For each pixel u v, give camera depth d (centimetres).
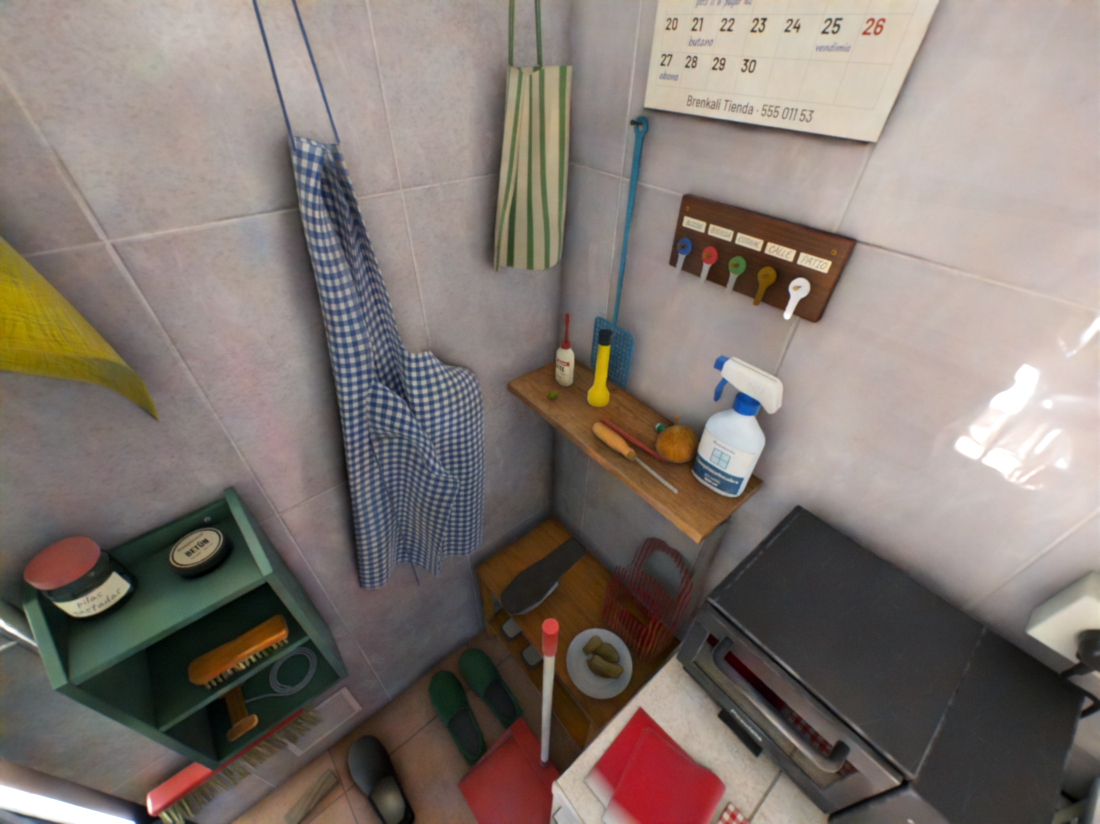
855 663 49.6
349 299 59.7
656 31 56.3
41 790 76.6
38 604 55.6
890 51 41.2
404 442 78.8
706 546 91.6
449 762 127.5
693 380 76.3
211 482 67.3
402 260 68.6
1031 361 43.3
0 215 41.8
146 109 44.1
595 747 60.1
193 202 49.8
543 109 63.2
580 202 79.4
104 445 56.3
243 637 72.2
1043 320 41.5
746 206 57.7
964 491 52.1
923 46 40.3
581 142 73.8
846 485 62.9
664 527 100.1
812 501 68.2
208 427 63.0
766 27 47.5
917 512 57.1
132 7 40.5
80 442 54.5
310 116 52.5
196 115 46.5
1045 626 47.9
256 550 64.9
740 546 84.1
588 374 95.1
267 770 115.5
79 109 41.5
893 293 49.5
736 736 58.6
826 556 59.6
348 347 62.1
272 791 122.2
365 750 125.4
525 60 65.0
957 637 52.0
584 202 78.6
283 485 75.5
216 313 56.6
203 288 54.4
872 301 51.3
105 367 50.2
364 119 56.1
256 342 61.3
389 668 128.4
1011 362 44.4
